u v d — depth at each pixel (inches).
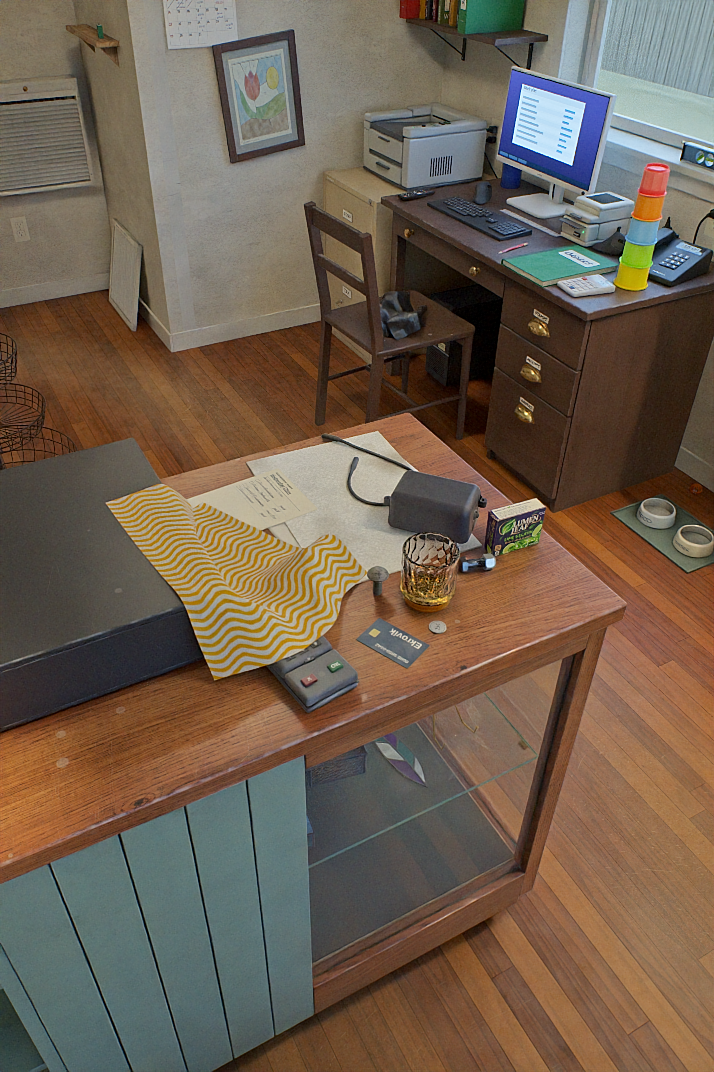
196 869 43.57
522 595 48.09
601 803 79.16
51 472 49.63
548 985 66.25
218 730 40.40
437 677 43.18
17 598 41.15
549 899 71.76
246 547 51.11
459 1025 63.90
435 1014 64.50
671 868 74.10
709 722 86.79
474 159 135.95
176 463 123.07
